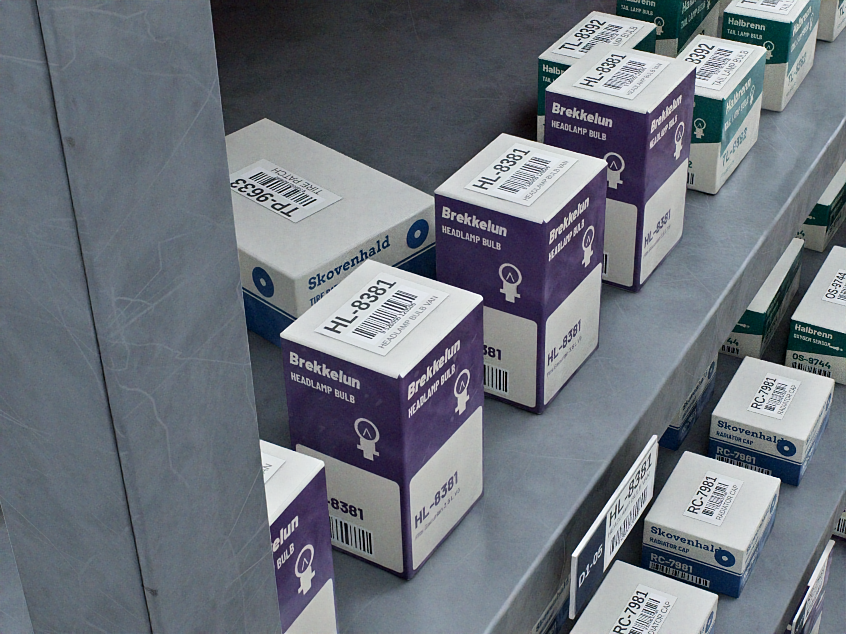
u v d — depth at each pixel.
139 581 0.289
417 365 0.454
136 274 0.256
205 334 0.280
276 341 0.602
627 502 0.545
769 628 0.982
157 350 0.267
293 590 0.419
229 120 0.767
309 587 0.428
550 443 0.552
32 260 0.253
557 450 0.548
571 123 0.601
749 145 0.723
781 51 0.740
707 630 0.946
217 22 0.868
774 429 1.079
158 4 0.242
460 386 0.485
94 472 0.276
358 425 0.468
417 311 0.473
